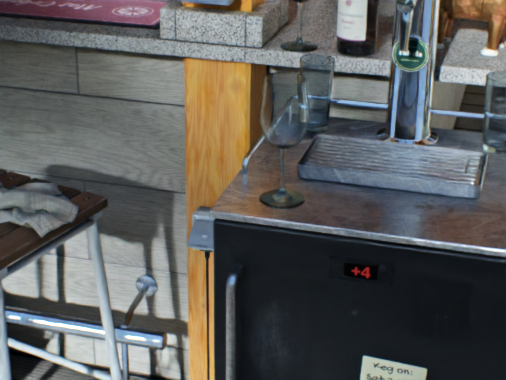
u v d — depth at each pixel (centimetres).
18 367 263.0
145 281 248.9
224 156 214.7
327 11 226.1
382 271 155.3
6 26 212.1
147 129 233.2
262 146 183.9
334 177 168.9
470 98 458.9
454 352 157.6
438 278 153.4
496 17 193.7
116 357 216.1
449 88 376.6
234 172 215.5
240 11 200.6
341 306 159.9
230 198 163.5
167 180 237.0
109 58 228.8
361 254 155.4
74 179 244.0
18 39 212.6
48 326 241.3
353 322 160.4
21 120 241.4
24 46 233.5
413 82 180.4
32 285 259.6
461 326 155.5
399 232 153.2
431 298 155.1
